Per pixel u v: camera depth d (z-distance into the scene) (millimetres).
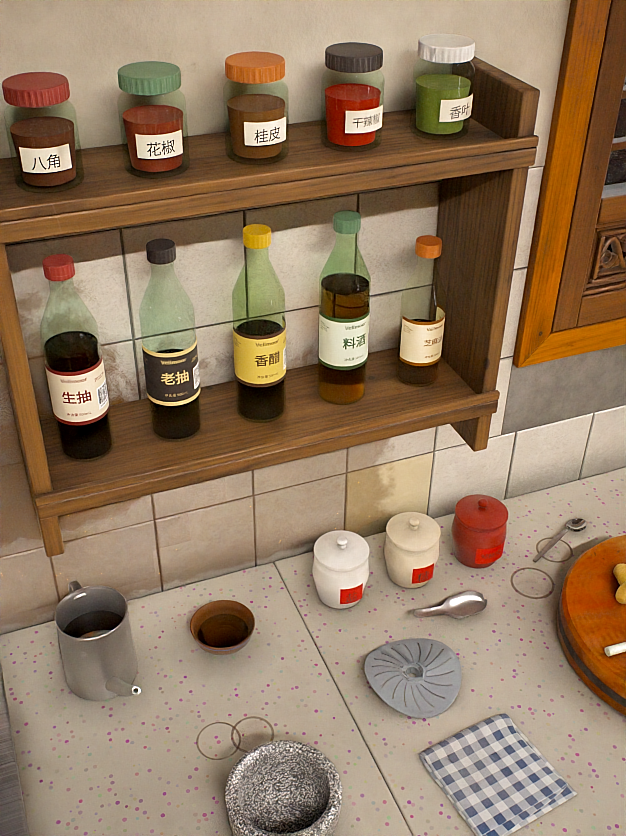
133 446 1157
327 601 1378
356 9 1067
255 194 952
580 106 1234
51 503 1071
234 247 1175
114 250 1119
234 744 1197
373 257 1259
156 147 940
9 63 965
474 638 1343
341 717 1232
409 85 1143
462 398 1227
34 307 1121
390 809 1127
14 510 1270
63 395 1072
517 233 1116
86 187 943
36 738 1202
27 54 966
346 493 1486
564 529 1530
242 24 1030
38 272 1099
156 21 995
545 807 1127
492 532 1409
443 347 1319
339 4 1057
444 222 1240
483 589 1420
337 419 1207
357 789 1148
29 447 1030
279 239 1191
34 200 915
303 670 1294
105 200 898
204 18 1011
